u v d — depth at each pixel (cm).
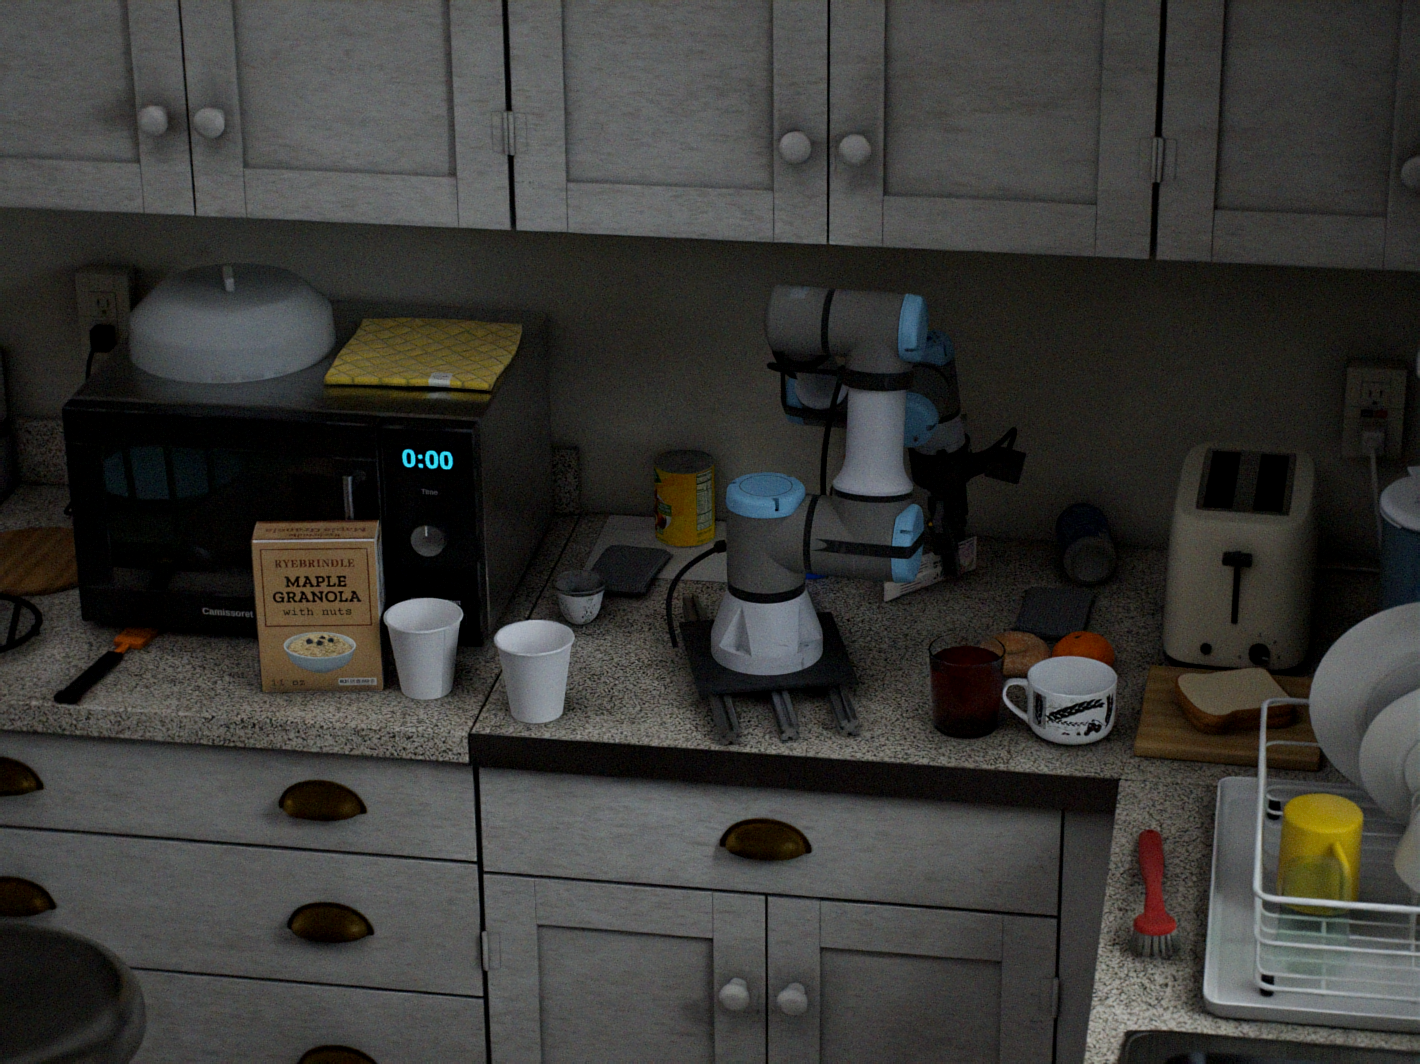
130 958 397.3
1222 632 381.6
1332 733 346.1
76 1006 343.7
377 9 374.2
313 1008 395.7
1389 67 357.0
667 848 378.2
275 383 392.8
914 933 377.2
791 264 411.4
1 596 404.3
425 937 388.9
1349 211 364.1
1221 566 378.7
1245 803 356.6
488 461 386.9
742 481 379.0
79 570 395.7
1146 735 368.2
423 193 381.3
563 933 386.2
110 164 386.6
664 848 378.3
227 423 384.5
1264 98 360.7
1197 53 359.2
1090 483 416.2
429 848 383.9
